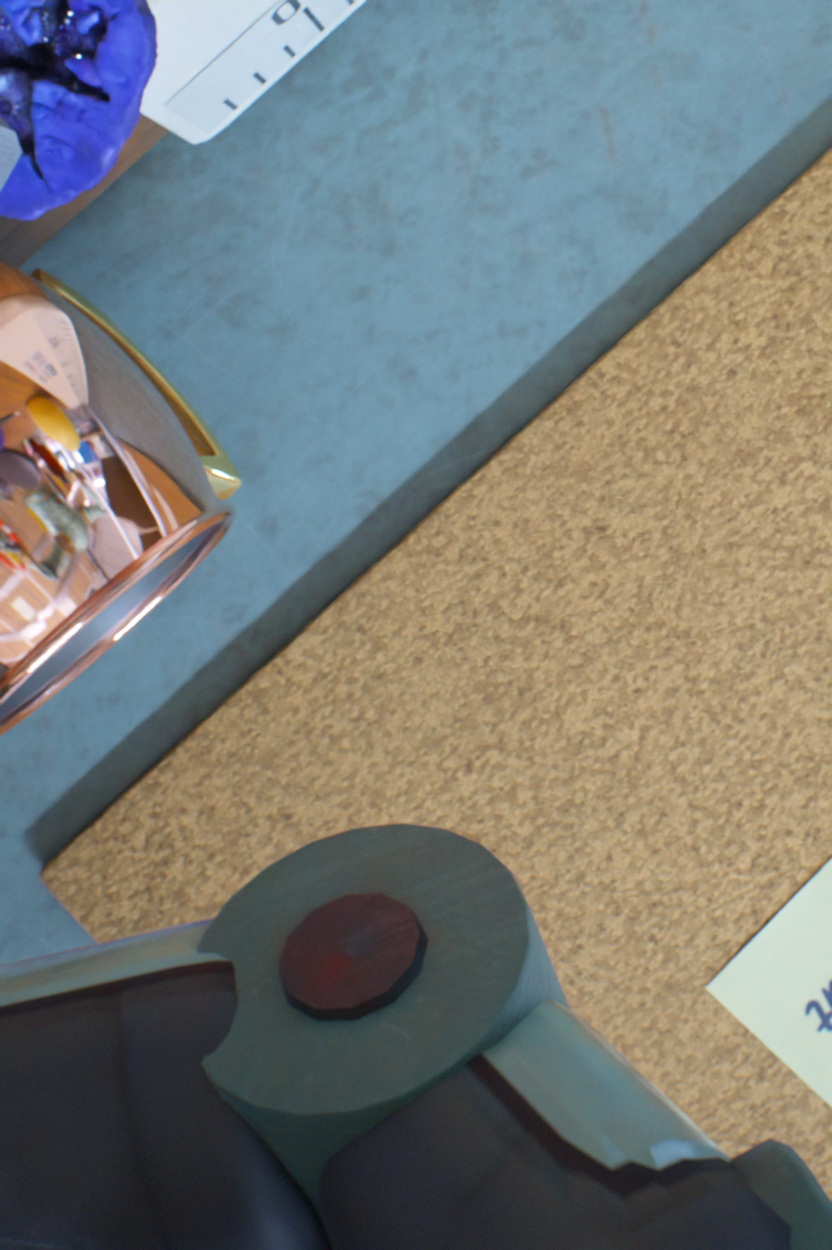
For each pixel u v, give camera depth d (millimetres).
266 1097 70
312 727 565
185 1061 72
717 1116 561
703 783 566
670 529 570
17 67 379
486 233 580
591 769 566
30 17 369
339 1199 70
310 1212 73
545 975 74
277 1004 73
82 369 465
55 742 570
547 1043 71
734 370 572
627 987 563
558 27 583
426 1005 72
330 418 576
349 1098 69
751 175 582
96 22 369
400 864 77
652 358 572
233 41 502
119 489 456
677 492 570
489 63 583
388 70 582
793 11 585
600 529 569
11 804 569
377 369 577
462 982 72
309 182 580
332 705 565
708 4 585
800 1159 68
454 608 567
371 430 576
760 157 583
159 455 469
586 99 583
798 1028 563
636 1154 67
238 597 573
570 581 568
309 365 577
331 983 73
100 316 545
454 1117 68
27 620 444
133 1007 74
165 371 576
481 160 581
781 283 574
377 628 567
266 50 528
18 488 444
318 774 564
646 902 564
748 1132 561
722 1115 561
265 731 564
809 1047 562
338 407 577
